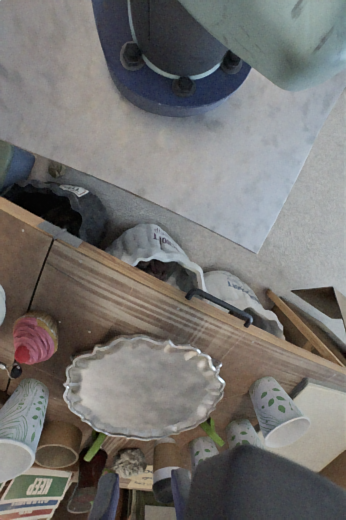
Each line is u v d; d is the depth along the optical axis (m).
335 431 0.507
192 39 0.148
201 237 1.062
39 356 0.255
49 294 0.287
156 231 0.875
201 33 0.142
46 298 0.288
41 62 0.220
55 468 0.377
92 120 0.251
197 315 0.327
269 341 0.374
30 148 0.250
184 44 0.154
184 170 0.292
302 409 0.434
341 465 0.605
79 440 0.374
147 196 0.297
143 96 0.213
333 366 0.462
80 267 0.281
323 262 1.207
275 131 0.285
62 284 0.285
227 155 0.291
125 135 0.265
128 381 0.335
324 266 1.217
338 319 1.391
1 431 0.239
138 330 0.323
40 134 0.246
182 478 0.131
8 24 0.210
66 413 0.371
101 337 0.320
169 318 0.323
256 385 0.388
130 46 0.184
